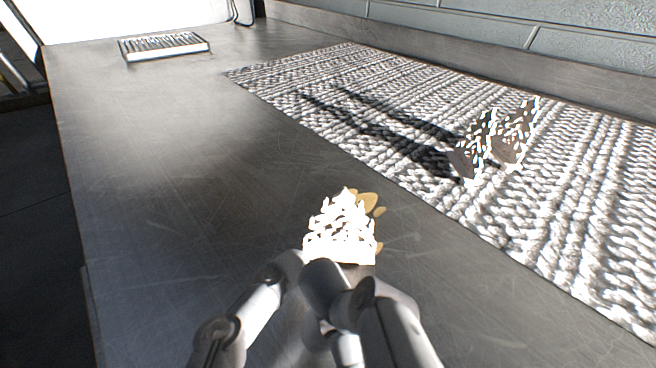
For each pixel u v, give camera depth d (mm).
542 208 236
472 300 172
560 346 152
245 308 101
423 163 284
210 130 331
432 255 197
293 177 264
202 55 575
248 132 329
